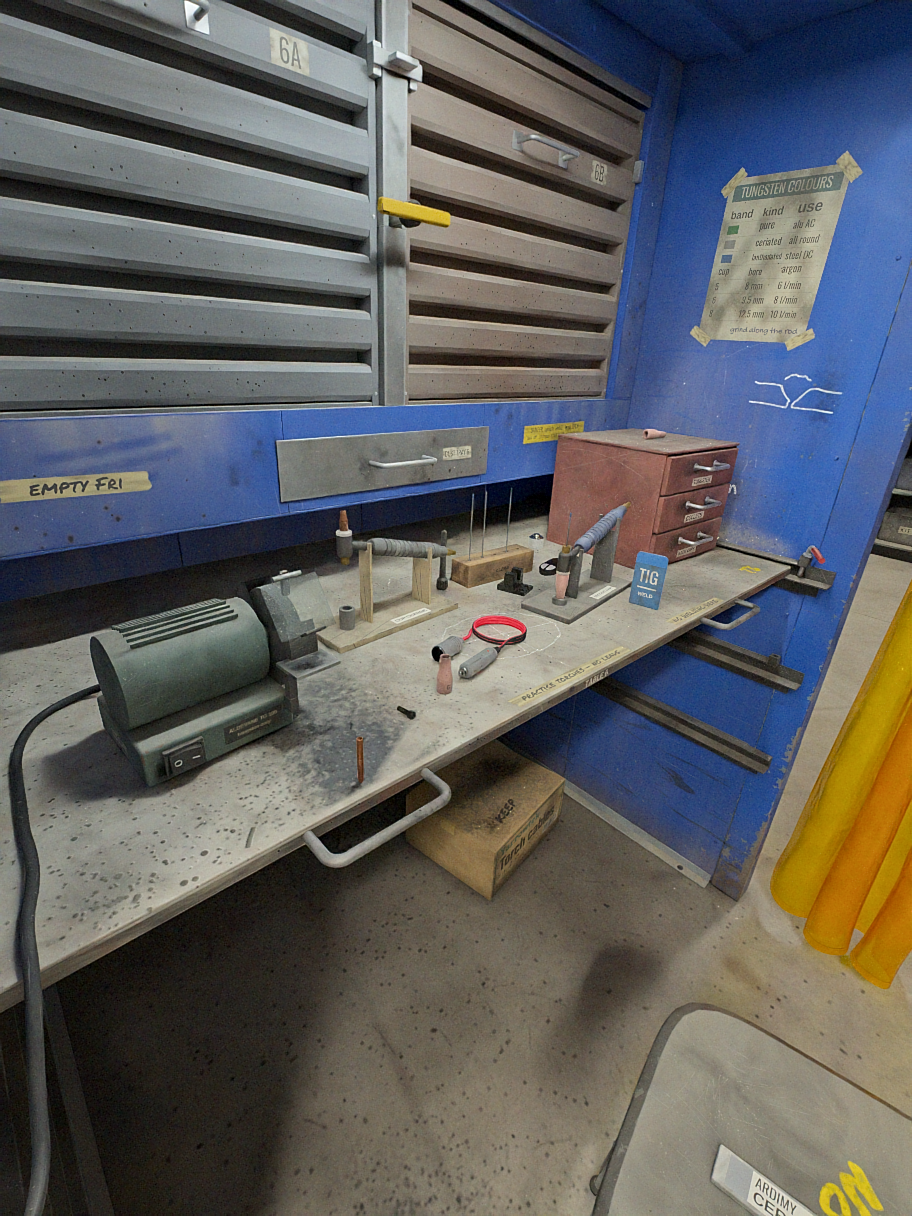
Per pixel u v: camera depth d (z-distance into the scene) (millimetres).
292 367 804
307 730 603
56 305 608
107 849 453
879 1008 1242
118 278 668
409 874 1522
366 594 813
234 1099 1049
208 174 660
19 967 365
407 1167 970
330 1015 1190
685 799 1520
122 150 601
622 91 1024
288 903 1428
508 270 1048
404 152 791
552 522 1241
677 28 981
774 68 997
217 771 541
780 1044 613
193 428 726
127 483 696
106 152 593
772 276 1077
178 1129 1005
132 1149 977
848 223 975
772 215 1053
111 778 526
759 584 1067
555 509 1225
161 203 650
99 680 539
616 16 948
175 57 635
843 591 1117
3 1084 486
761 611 1249
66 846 454
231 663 546
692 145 1123
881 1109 561
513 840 1459
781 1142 538
